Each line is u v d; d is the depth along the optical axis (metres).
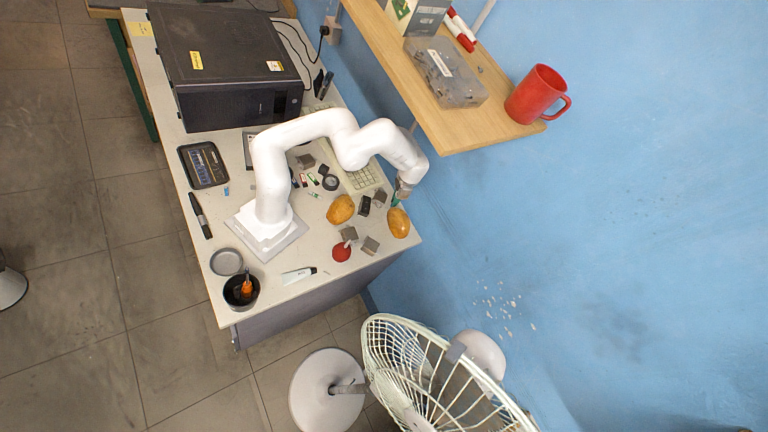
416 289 1.283
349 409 1.473
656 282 0.583
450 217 1.001
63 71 1.787
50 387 1.172
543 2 0.617
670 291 0.569
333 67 1.370
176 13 0.999
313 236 0.987
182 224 1.625
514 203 0.792
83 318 1.302
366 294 1.724
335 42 1.271
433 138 0.517
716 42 0.446
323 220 1.028
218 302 0.800
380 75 1.109
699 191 0.502
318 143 1.179
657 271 0.577
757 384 0.505
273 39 1.111
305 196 1.047
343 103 1.338
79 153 1.607
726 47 0.440
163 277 1.479
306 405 1.416
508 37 0.693
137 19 1.146
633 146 0.558
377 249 1.018
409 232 1.135
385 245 1.070
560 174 0.677
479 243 0.927
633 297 0.622
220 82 0.927
